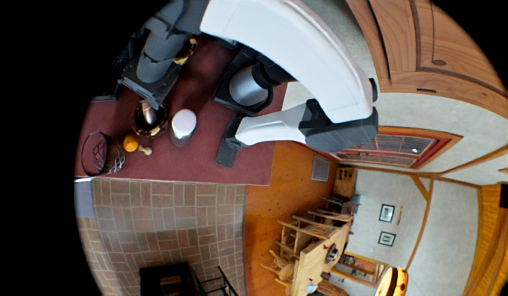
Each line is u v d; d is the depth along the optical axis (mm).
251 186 1531
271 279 2058
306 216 2690
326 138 174
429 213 2224
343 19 177
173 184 807
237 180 466
